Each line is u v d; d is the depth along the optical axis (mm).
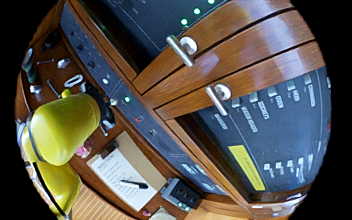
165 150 583
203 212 1824
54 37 431
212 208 1571
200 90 225
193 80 218
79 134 146
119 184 519
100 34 261
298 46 94
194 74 210
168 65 226
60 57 466
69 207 109
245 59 151
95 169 478
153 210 571
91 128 193
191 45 176
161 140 541
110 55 292
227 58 164
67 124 121
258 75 154
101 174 487
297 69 112
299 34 81
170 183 663
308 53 86
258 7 97
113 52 279
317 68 84
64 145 111
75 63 516
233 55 157
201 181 627
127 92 449
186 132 330
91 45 392
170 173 683
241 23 124
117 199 495
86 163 467
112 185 499
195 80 216
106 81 475
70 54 502
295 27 79
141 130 584
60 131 108
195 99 244
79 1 217
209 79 201
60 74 463
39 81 384
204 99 233
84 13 236
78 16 253
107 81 475
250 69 156
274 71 136
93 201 1055
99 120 233
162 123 352
